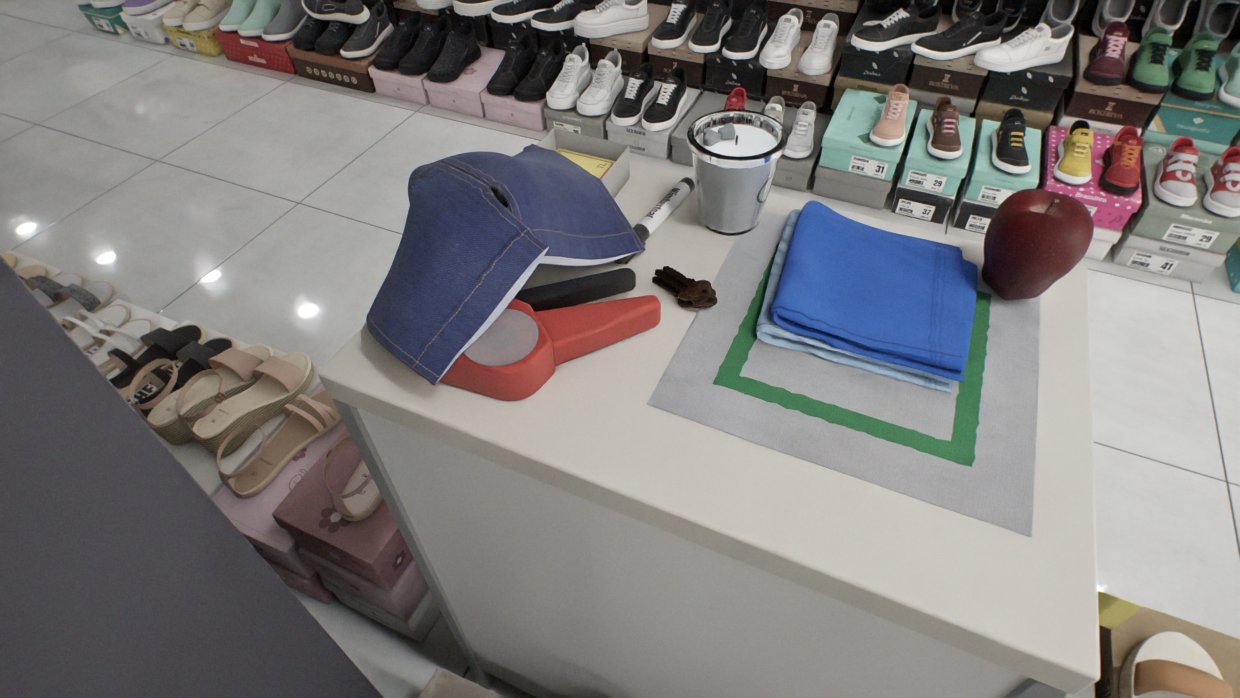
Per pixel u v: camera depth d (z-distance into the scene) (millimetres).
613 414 520
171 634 548
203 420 1162
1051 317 583
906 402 522
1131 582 1234
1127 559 1264
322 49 2474
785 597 489
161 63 2752
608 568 588
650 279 624
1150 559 1263
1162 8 1970
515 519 601
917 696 508
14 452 399
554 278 627
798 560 438
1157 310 1706
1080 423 507
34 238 1978
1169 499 1347
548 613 739
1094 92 1861
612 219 636
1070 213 537
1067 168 1732
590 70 2439
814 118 2060
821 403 523
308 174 2184
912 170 1886
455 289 527
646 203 705
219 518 559
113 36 2940
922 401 523
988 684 453
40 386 401
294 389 1264
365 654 1169
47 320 394
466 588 804
